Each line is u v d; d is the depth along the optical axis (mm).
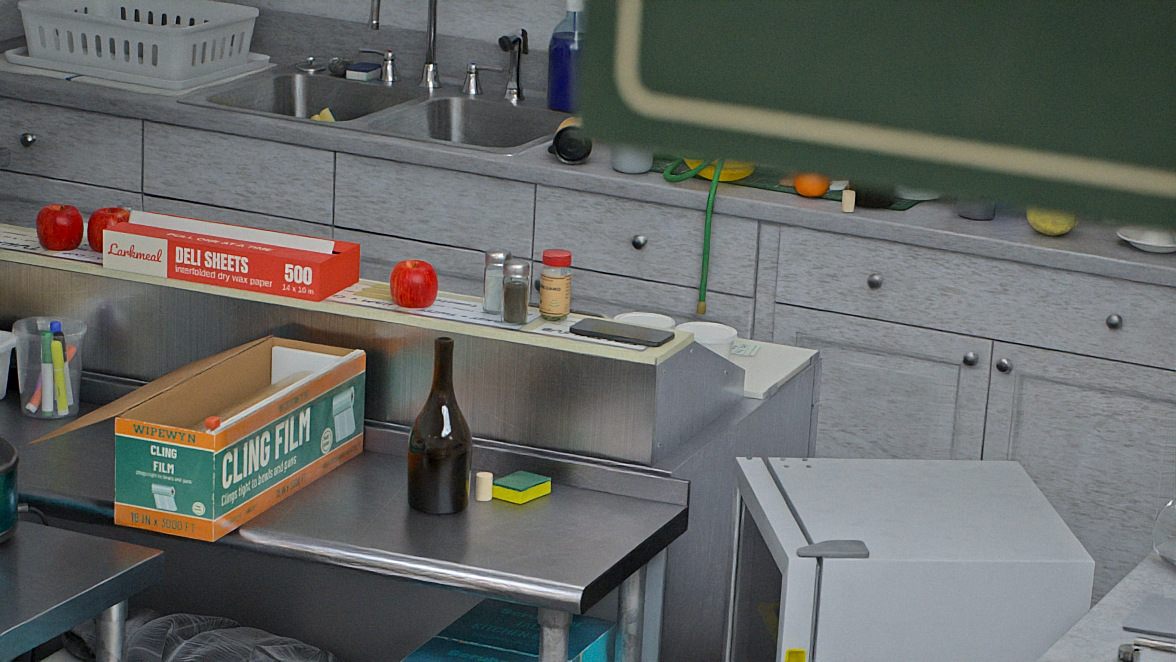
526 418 5365
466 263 7137
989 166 1128
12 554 4927
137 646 5319
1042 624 5087
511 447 5388
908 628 5058
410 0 7691
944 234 6675
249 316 5475
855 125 1142
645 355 5262
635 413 5299
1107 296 6606
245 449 5035
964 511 5247
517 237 7071
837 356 6873
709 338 5740
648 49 1164
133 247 5511
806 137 1151
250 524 5074
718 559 5608
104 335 5576
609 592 5013
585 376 5308
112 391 5560
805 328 6878
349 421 5363
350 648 5603
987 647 5087
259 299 5458
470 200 7088
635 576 5265
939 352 6779
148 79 7422
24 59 7544
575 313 5707
